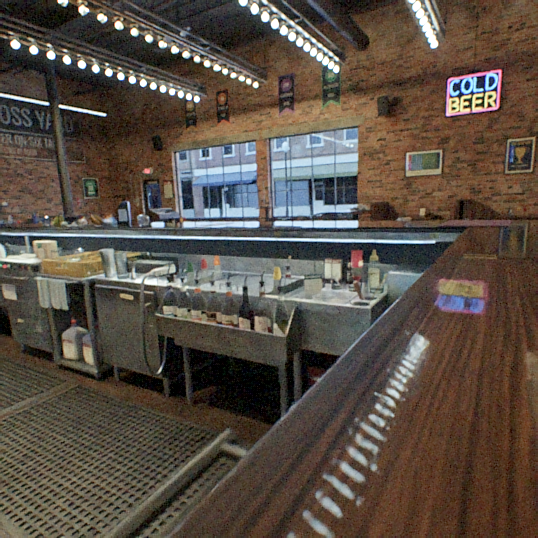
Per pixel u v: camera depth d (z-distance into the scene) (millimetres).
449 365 341
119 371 2712
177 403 2378
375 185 9554
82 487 1683
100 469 1797
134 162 13793
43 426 2184
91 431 2100
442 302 540
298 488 203
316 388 309
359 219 9926
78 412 2303
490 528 174
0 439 2070
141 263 2657
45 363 3080
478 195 8447
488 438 238
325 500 194
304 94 10056
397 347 386
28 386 2670
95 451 1942
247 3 5272
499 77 7793
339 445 236
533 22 7423
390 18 8683
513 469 210
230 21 9212
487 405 275
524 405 273
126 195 14311
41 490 1674
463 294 578
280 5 8552
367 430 251
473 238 1285
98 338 2775
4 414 2331
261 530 178
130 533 200
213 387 2566
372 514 184
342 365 349
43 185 12545
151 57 11391
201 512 189
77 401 2445
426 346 385
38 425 2181
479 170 8348
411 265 1939
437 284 649
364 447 234
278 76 10323
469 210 7543
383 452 228
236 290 2063
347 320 1672
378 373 331
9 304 3119
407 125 8919
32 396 2530
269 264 2425
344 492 199
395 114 9008
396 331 431
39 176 12417
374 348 385
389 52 8825
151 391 2545
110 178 14626
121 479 1723
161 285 2239
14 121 11677
